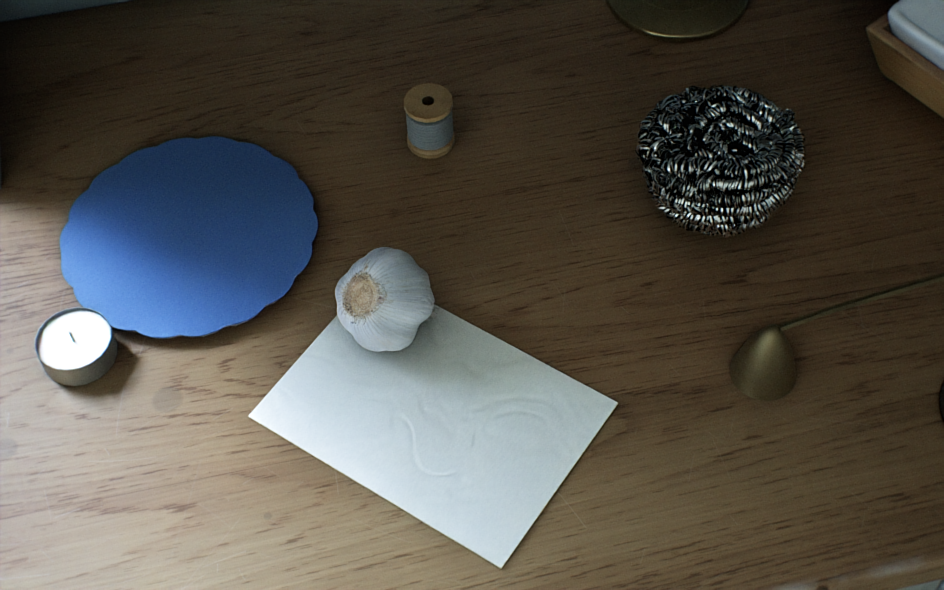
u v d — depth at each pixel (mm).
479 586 648
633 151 802
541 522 666
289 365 721
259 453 691
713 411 700
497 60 847
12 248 770
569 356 721
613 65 842
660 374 713
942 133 805
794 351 720
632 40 854
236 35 864
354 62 848
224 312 734
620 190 785
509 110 823
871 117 813
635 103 824
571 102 825
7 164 806
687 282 747
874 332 726
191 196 780
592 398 704
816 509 667
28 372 722
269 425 699
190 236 764
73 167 804
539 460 684
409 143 804
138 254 757
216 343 730
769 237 763
